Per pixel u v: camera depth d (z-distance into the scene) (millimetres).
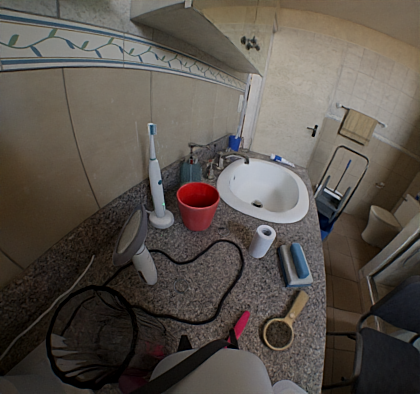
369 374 271
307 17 982
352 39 927
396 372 246
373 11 553
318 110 1430
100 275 251
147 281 234
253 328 224
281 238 413
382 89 1060
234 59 470
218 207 488
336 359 603
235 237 399
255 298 273
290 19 1064
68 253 216
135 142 335
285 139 1752
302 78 1300
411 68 762
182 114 464
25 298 128
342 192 1936
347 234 1654
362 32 831
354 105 1321
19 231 133
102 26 136
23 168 126
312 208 553
